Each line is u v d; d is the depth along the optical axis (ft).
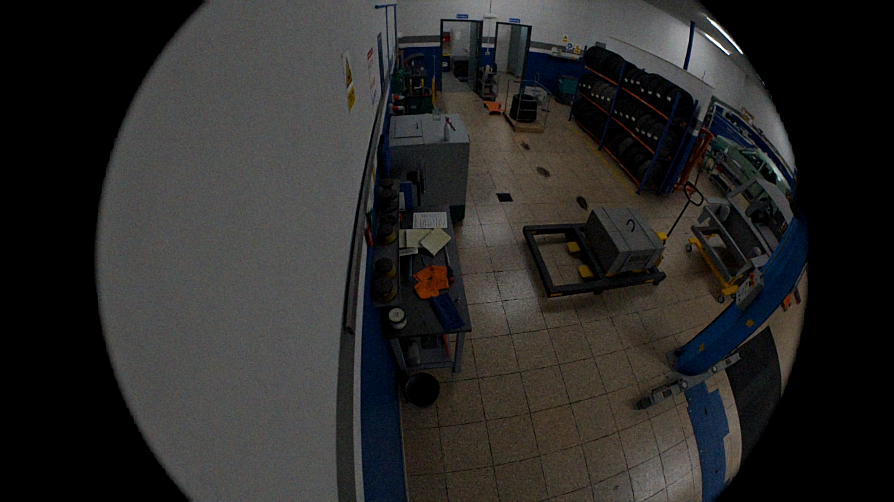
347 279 3.758
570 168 16.345
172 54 0.525
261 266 1.585
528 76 23.872
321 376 2.374
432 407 7.672
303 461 1.625
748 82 19.369
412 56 15.556
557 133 19.689
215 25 0.765
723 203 10.036
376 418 4.397
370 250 5.766
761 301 4.731
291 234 2.078
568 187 14.958
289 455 1.464
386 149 7.620
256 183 1.539
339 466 2.282
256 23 1.176
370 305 5.253
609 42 16.377
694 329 9.199
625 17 18.538
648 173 13.978
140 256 0.614
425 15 18.811
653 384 7.903
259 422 1.253
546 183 15.075
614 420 7.250
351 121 4.330
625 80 13.912
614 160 17.644
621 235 9.837
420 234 7.707
